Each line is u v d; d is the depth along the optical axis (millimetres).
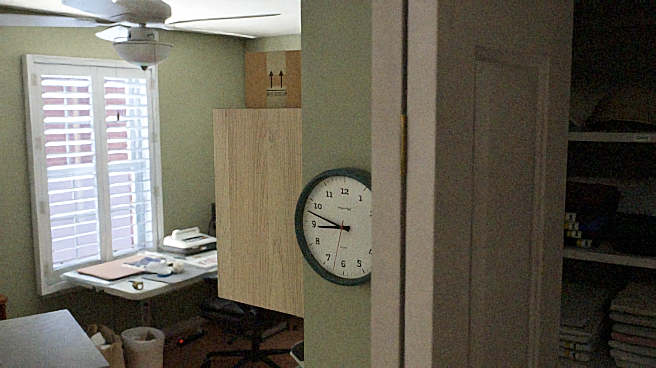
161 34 4687
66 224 4059
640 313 1211
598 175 1567
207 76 5104
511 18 731
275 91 1263
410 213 650
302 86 1085
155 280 3884
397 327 675
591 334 1269
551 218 876
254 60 1280
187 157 4984
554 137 861
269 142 1241
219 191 1338
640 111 1252
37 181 3892
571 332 1286
